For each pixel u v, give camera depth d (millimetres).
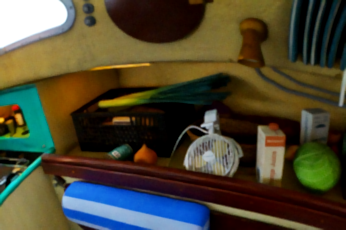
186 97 852
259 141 684
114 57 712
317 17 335
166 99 887
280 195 625
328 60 385
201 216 734
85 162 888
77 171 925
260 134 663
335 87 754
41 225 1080
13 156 1434
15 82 950
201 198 750
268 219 699
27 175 958
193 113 1077
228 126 943
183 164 830
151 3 506
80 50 730
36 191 1017
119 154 914
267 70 882
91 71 1084
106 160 861
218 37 530
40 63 826
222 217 755
